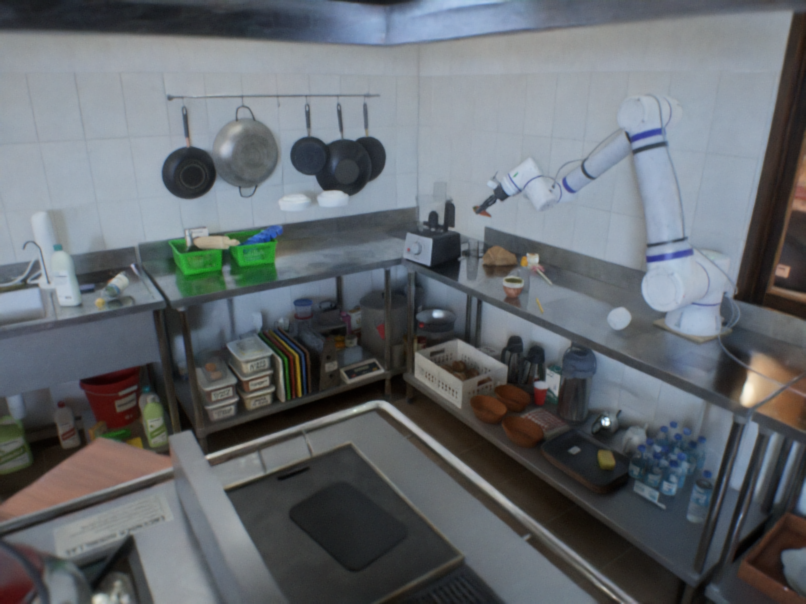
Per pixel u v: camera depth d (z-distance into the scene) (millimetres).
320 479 1246
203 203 3008
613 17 825
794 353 1896
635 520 2105
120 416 2760
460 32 1107
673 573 2105
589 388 2673
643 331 2072
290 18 1230
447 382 2919
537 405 2895
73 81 2497
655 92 2250
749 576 1803
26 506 1506
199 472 1069
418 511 1141
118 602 1001
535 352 2921
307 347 3078
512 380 3097
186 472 1069
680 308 2048
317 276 2727
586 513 2423
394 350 3225
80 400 2951
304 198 2931
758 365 1812
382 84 3393
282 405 2884
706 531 1784
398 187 3693
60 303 2312
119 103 2632
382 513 1140
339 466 1290
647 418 2602
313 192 3357
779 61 1852
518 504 2483
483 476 2667
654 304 1920
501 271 2755
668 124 1913
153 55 2653
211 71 2826
